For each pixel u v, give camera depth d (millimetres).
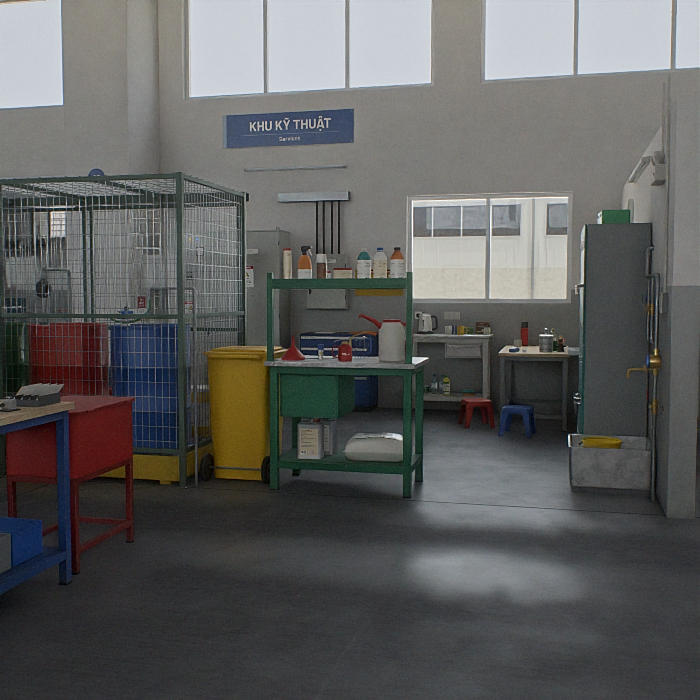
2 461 6157
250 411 5960
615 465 5618
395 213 9768
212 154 10257
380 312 9878
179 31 10266
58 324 6593
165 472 5908
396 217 9768
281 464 5722
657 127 9043
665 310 5186
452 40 9500
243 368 5941
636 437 6084
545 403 9490
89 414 4088
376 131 9765
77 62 9736
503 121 9420
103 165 9734
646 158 6308
